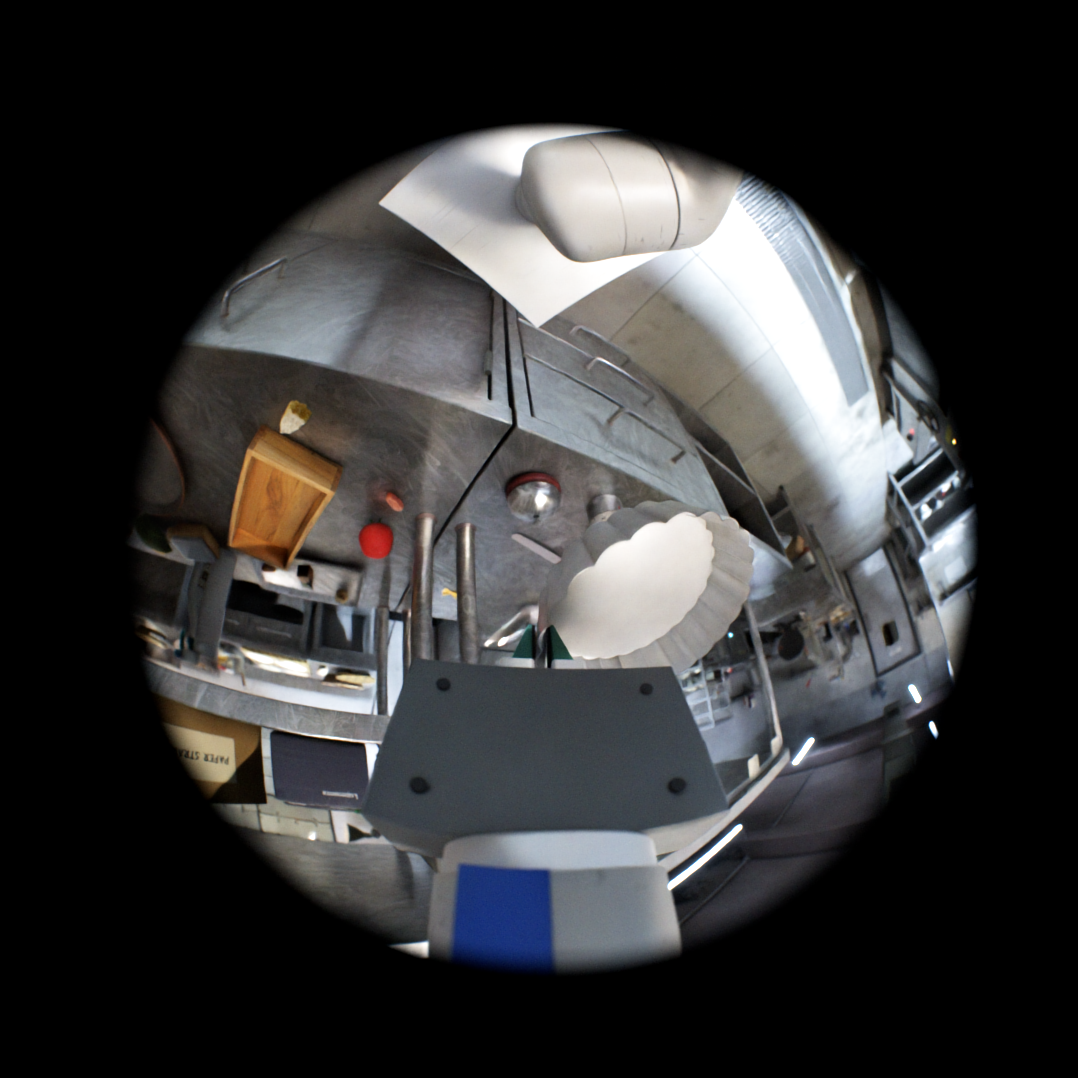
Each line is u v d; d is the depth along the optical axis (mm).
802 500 2238
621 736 111
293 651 1333
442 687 125
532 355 574
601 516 541
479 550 663
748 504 1259
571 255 131
